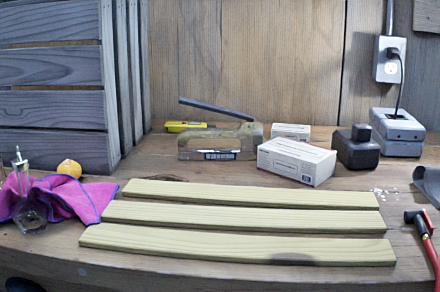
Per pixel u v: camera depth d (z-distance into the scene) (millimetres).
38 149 762
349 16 982
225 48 1046
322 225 579
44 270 520
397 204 655
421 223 558
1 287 608
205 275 488
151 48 1067
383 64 959
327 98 1059
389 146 850
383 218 613
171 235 554
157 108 1121
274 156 764
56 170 773
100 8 666
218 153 837
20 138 759
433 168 684
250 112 1096
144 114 976
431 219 601
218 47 1047
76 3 658
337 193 676
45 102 726
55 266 514
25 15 674
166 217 600
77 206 593
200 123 1012
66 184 668
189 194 674
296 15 997
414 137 836
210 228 588
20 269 527
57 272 517
